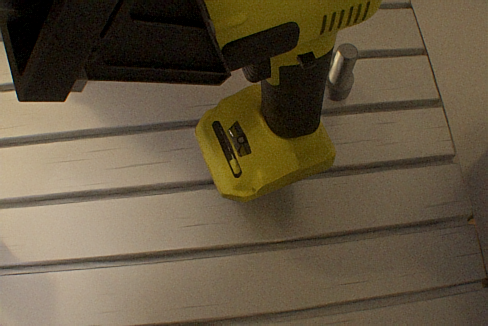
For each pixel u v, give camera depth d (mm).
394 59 583
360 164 536
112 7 184
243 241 501
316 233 507
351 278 492
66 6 174
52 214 501
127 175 519
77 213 503
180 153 530
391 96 565
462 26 501
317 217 513
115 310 471
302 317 489
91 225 499
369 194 523
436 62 569
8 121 535
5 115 537
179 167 525
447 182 532
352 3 282
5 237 490
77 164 521
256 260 495
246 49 274
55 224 498
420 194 526
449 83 544
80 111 543
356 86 568
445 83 554
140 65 241
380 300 497
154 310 473
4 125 533
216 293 482
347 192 523
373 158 538
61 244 491
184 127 554
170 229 502
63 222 499
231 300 480
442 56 553
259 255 497
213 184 533
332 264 496
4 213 499
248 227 506
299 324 475
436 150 545
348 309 493
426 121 556
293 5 271
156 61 247
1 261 481
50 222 498
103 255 489
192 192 516
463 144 528
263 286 486
